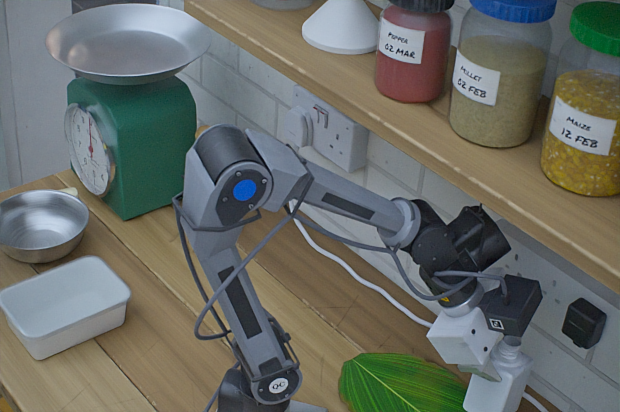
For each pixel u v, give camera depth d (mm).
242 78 1710
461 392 1357
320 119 1504
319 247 1597
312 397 1331
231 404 1198
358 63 1221
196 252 1013
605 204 1000
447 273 1148
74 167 1677
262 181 974
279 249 1597
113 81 1483
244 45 1273
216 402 1311
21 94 2783
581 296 1206
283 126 1659
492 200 1008
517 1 990
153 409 1291
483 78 1028
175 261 1552
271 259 1574
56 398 1292
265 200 991
